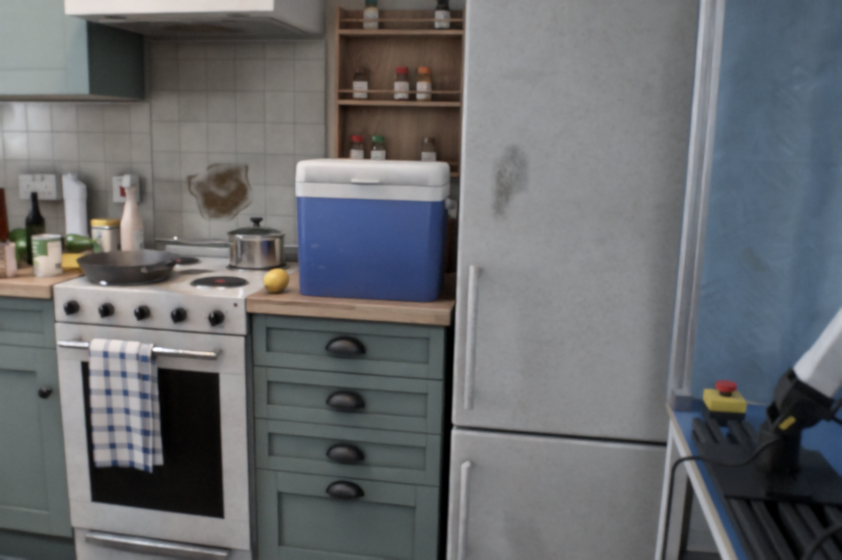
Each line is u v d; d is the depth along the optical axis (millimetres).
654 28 1604
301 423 1969
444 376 1905
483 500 1871
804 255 1516
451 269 2313
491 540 1888
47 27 2183
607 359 1754
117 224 2486
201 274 2205
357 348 1887
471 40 1671
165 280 2103
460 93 2249
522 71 1666
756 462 1132
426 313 1835
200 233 2550
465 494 1811
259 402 1977
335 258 1902
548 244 1728
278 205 2486
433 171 1832
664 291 1704
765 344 1562
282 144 2446
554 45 1644
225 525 2042
